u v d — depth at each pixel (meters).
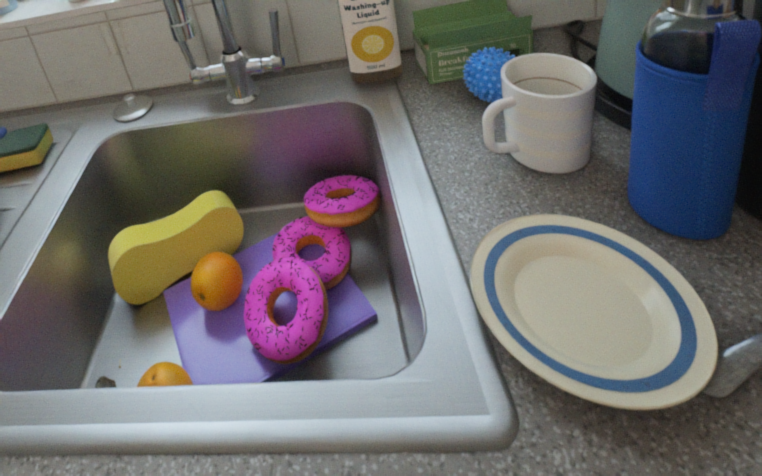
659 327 0.341
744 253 0.382
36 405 0.402
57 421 0.387
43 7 0.870
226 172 0.756
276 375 0.535
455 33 0.642
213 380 0.542
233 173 0.755
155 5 0.793
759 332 0.334
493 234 0.426
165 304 0.654
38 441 0.375
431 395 0.344
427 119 0.613
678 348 0.322
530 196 0.475
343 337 0.558
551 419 0.318
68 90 0.876
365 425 0.336
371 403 0.348
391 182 0.532
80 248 0.640
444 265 0.429
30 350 0.519
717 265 0.379
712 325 0.326
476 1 0.701
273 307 0.579
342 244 0.625
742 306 0.350
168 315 0.638
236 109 0.731
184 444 0.351
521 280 0.397
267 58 0.726
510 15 0.699
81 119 0.812
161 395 0.386
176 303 0.641
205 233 0.672
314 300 0.539
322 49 0.792
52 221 0.603
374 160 0.676
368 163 0.699
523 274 0.401
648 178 0.404
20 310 0.519
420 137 0.587
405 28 0.763
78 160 0.707
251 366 0.546
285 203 0.761
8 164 0.723
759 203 0.393
